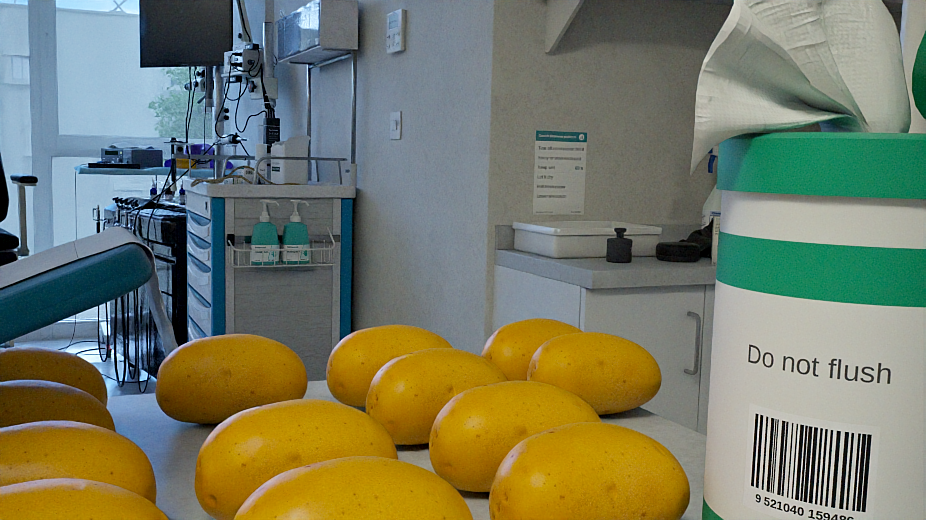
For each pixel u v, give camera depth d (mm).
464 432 468
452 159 2439
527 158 2281
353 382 624
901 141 318
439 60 2503
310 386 709
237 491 413
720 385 380
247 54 3964
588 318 1904
